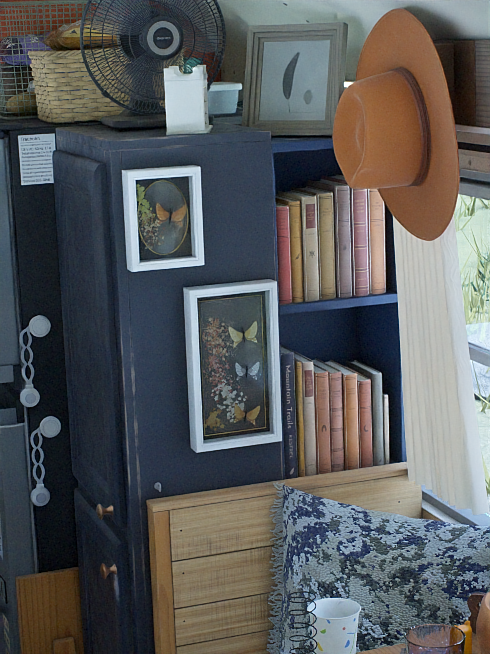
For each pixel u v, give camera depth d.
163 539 2.698
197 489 2.755
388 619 2.611
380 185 2.522
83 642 3.143
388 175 2.498
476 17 2.355
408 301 2.726
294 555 2.716
